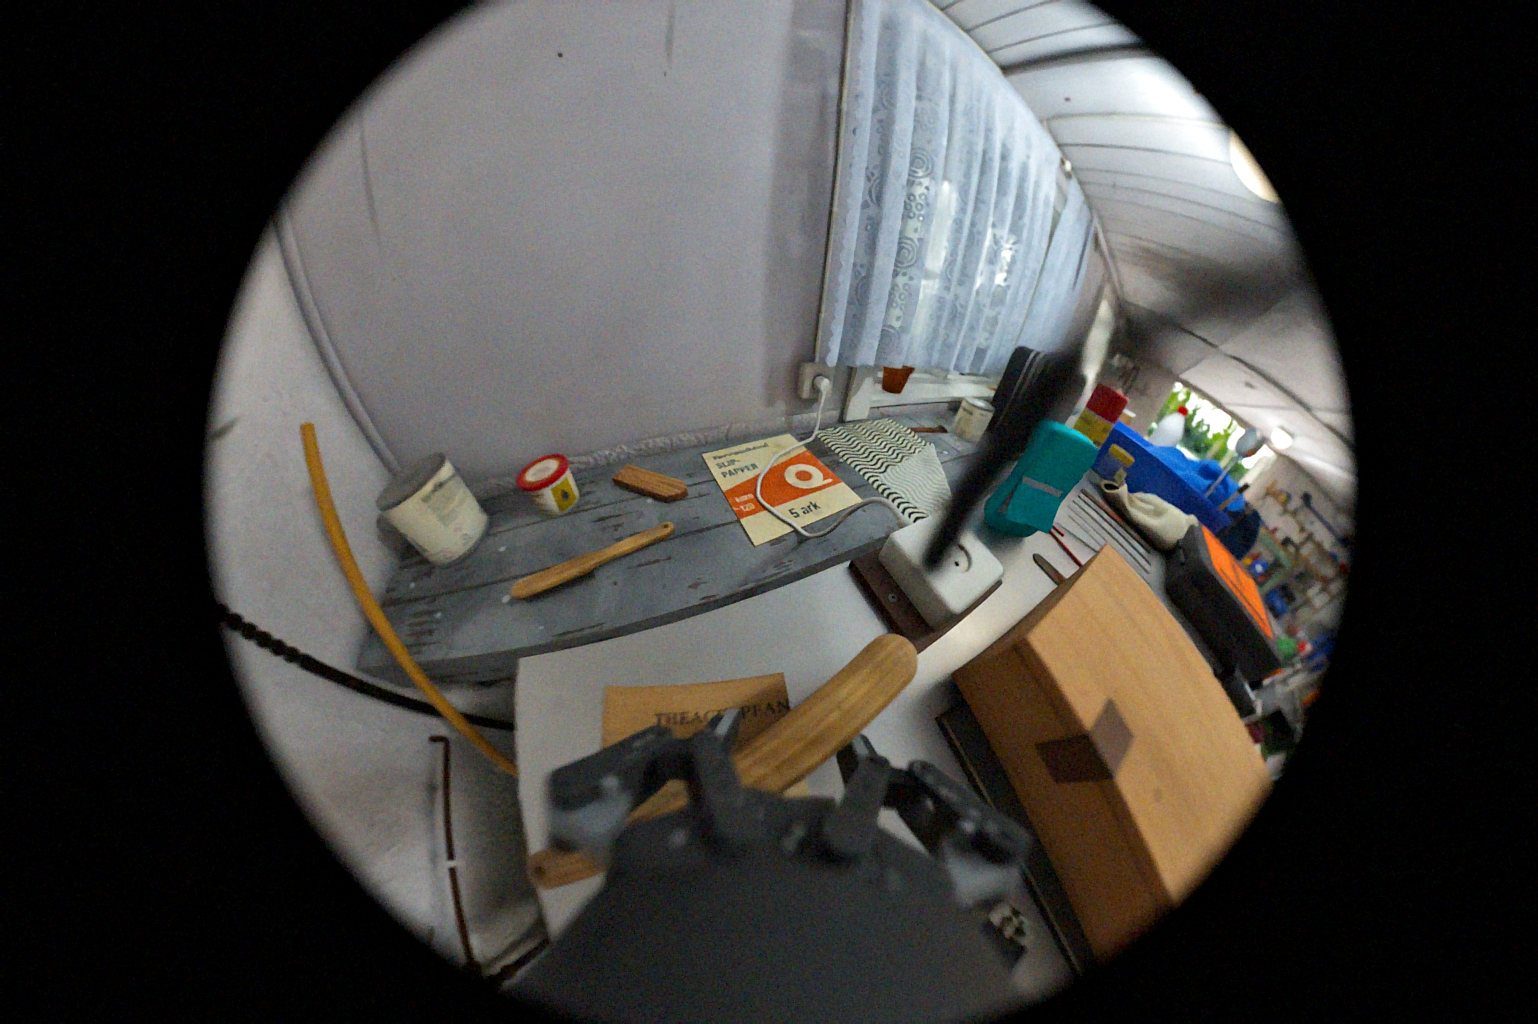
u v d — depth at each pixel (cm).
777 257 41.8
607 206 25.4
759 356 54.5
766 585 37.4
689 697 14.2
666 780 7.1
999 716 10.5
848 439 68.8
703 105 18.7
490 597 28.0
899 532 21.1
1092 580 11.8
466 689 32.9
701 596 34.3
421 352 22.1
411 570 26.1
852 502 50.0
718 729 9.6
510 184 15.8
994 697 11.1
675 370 49.1
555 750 10.0
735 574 37.3
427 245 13.6
